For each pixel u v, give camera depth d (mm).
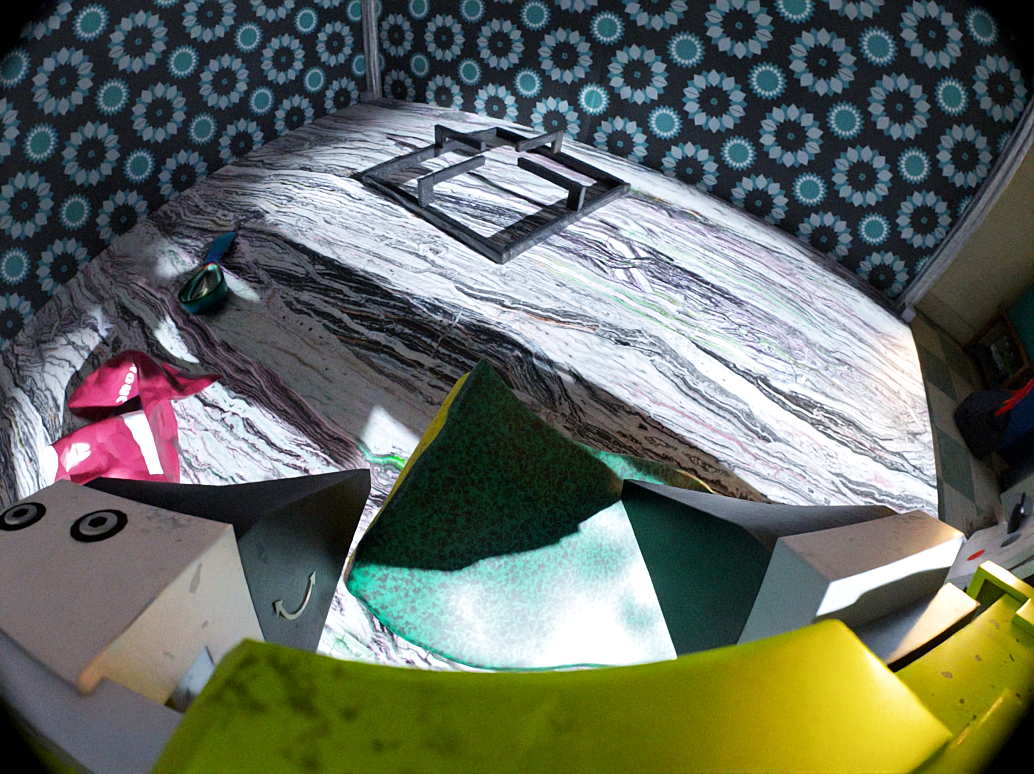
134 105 273
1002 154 184
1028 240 954
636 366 285
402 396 254
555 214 391
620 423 256
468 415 95
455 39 470
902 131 265
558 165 462
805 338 325
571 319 306
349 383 256
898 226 339
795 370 300
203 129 380
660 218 411
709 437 255
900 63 214
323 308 293
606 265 349
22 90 130
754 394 280
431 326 290
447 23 452
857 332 344
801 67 292
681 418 262
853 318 358
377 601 77
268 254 328
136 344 257
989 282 1282
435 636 79
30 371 224
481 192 406
